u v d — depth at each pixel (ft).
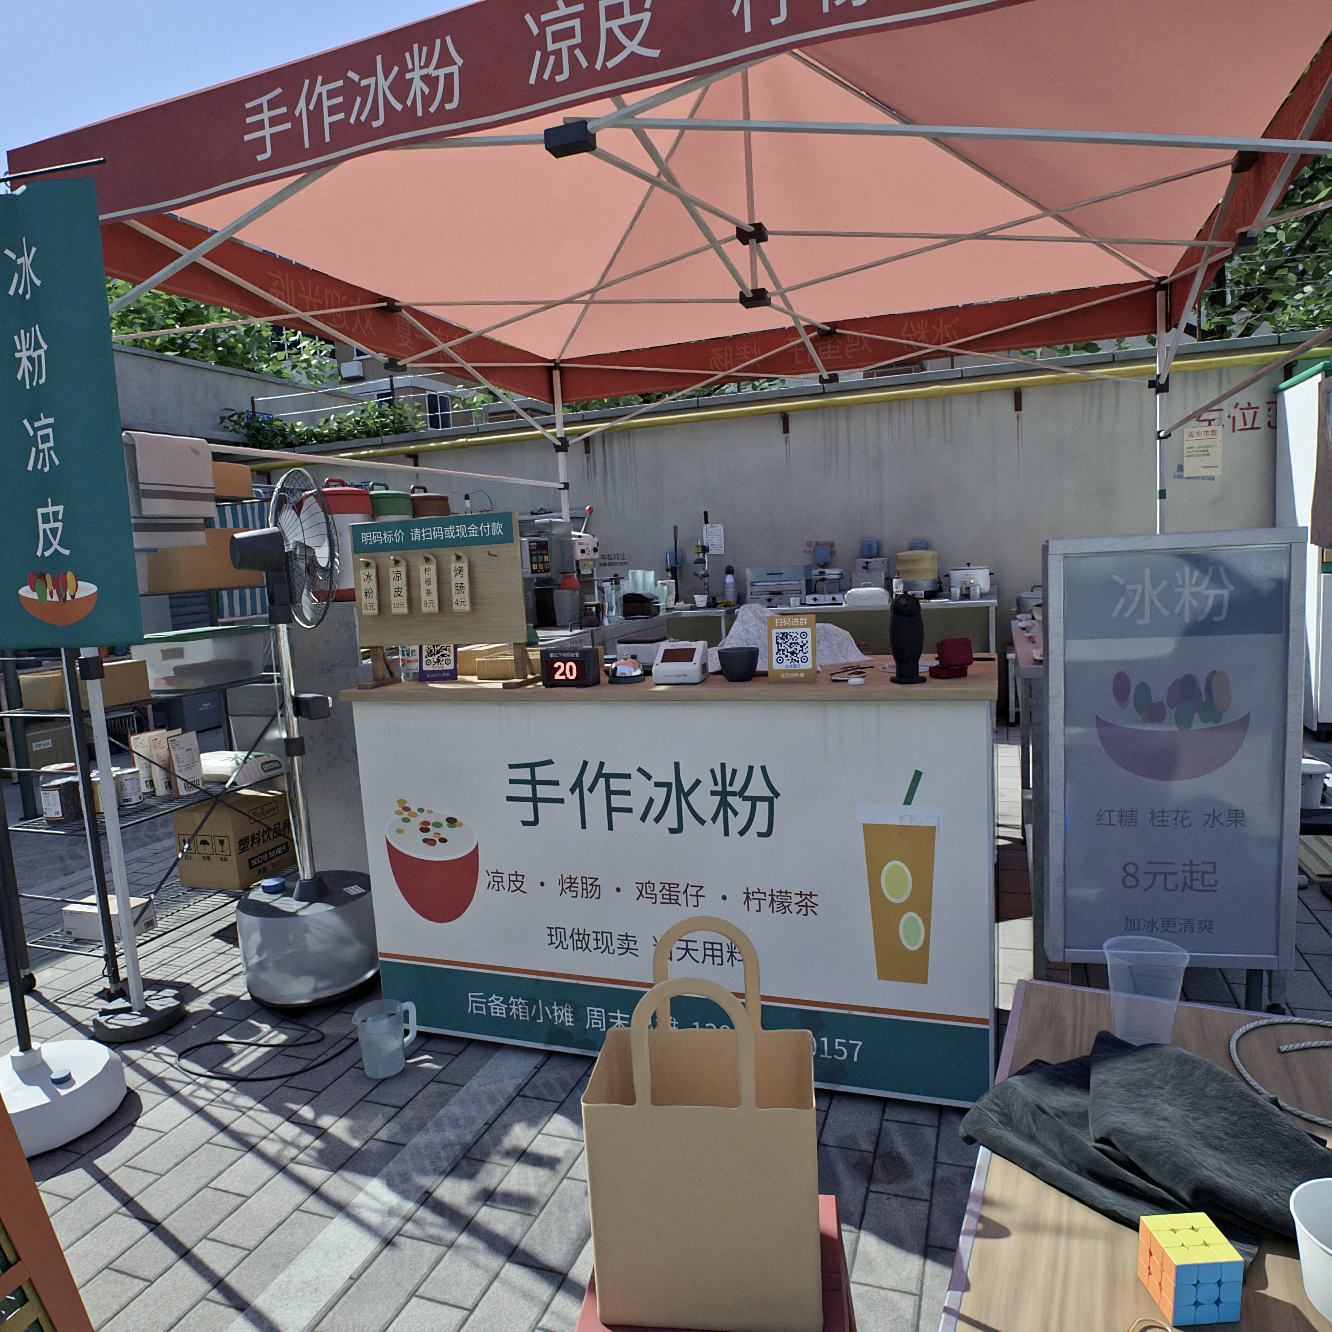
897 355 14.323
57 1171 6.079
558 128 5.658
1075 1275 2.516
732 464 21.304
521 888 7.044
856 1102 6.408
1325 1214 2.507
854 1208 5.367
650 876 6.660
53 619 6.129
